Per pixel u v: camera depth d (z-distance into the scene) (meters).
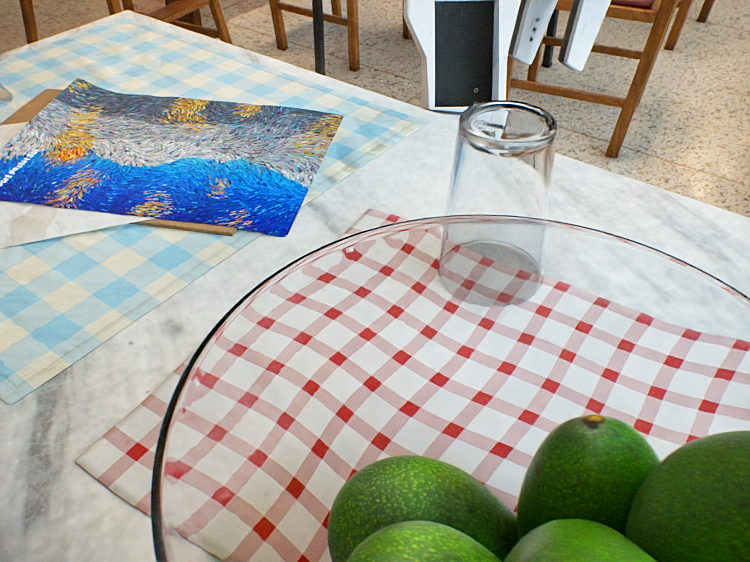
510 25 0.885
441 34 0.931
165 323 0.482
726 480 0.202
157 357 0.458
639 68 1.894
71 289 0.510
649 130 2.212
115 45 0.858
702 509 0.203
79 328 0.478
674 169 2.033
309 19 2.992
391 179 0.620
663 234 0.553
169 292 0.506
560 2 1.879
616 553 0.195
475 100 0.950
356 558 0.245
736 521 0.193
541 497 0.271
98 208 0.580
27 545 0.358
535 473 0.277
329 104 0.731
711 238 0.548
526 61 0.472
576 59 0.443
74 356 0.458
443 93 0.948
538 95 2.411
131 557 0.352
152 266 0.529
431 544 0.237
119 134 0.675
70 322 0.483
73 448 0.403
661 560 0.214
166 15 2.245
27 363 0.454
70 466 0.394
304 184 0.612
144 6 3.142
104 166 0.631
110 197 0.592
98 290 0.508
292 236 0.557
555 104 2.357
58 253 0.543
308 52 2.721
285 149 0.653
